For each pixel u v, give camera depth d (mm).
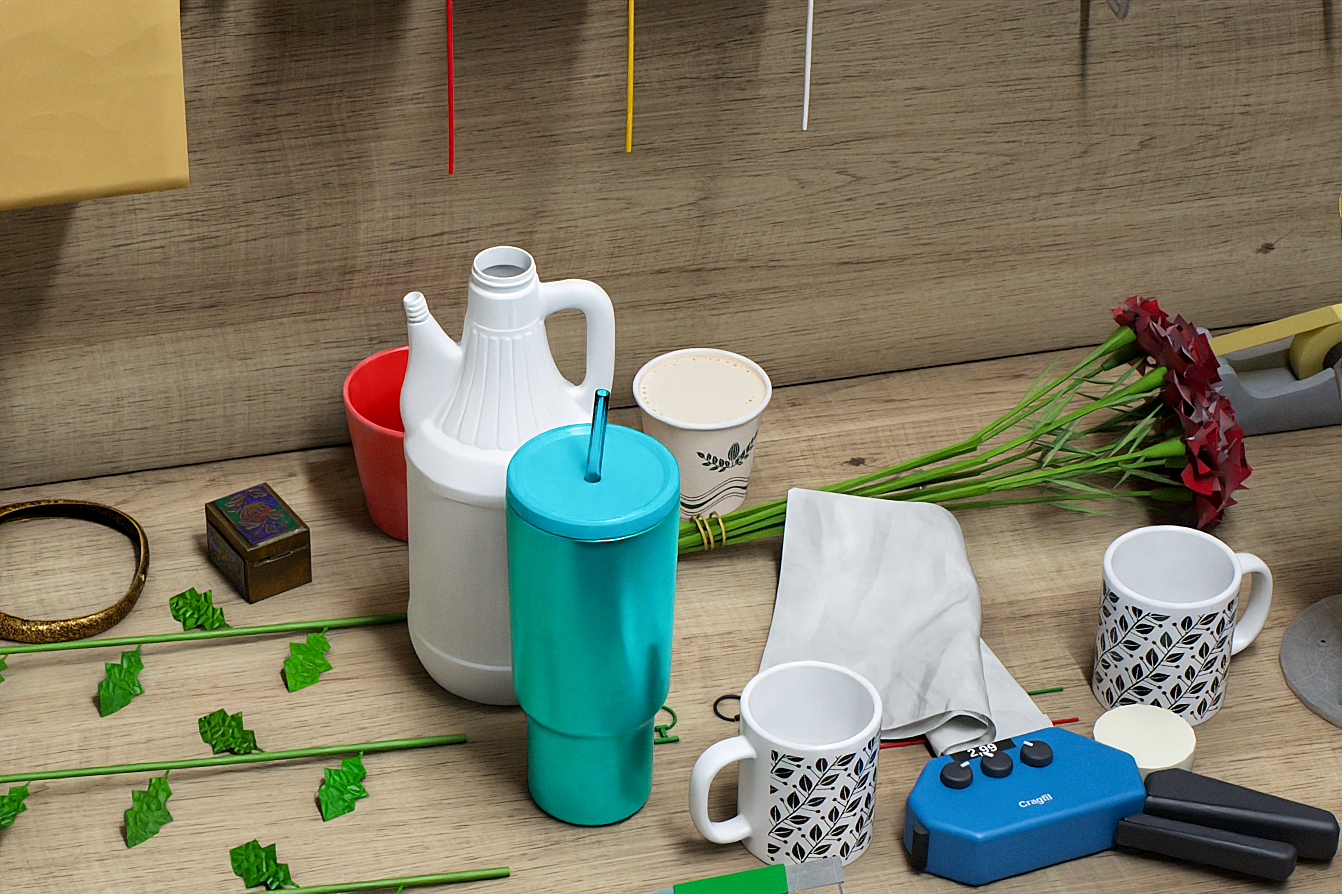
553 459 2254
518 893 2306
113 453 2649
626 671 2265
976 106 2592
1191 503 2536
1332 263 2711
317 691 2466
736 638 2486
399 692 2461
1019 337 2707
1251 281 2710
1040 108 2601
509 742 2416
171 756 2422
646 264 2625
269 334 2612
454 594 2397
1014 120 2603
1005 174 2627
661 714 2430
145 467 2659
